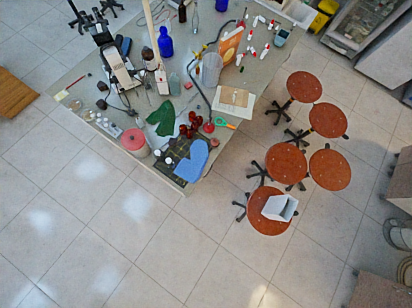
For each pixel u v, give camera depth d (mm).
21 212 1710
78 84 1205
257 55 1406
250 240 1810
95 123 1137
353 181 2086
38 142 1911
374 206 2021
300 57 2559
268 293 1690
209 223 1823
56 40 2296
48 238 1668
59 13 2423
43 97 2060
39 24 2344
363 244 1892
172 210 1829
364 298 1547
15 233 1657
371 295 1516
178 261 1704
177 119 1193
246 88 1309
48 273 1592
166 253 1714
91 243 1686
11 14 2352
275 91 2355
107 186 1842
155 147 1125
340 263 1819
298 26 1535
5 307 1501
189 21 1448
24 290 1544
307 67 2517
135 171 1909
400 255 1891
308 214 1933
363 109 2391
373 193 2064
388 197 1914
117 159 1930
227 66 1351
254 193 1366
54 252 1641
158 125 1152
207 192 1910
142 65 1291
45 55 2220
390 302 1381
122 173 1892
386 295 1428
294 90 1699
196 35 1412
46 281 1574
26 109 2003
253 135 2146
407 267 1854
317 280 1757
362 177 2110
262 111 2252
